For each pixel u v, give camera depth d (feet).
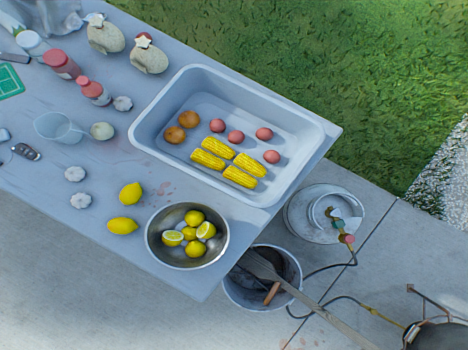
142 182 3.677
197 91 3.825
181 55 3.927
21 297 5.713
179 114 3.675
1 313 5.662
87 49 3.897
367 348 3.677
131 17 3.982
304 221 5.003
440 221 6.178
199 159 3.584
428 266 6.041
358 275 5.972
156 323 5.725
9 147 3.685
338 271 5.970
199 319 5.760
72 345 5.623
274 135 3.797
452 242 6.124
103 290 5.778
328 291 5.915
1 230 5.875
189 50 3.941
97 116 3.776
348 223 5.005
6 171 3.643
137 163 3.708
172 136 3.570
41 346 5.604
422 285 5.984
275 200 3.271
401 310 5.903
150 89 3.848
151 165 3.710
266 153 3.641
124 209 3.624
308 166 3.772
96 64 3.872
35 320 5.664
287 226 5.548
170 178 3.695
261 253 5.940
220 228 3.495
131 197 3.472
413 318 5.889
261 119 3.812
